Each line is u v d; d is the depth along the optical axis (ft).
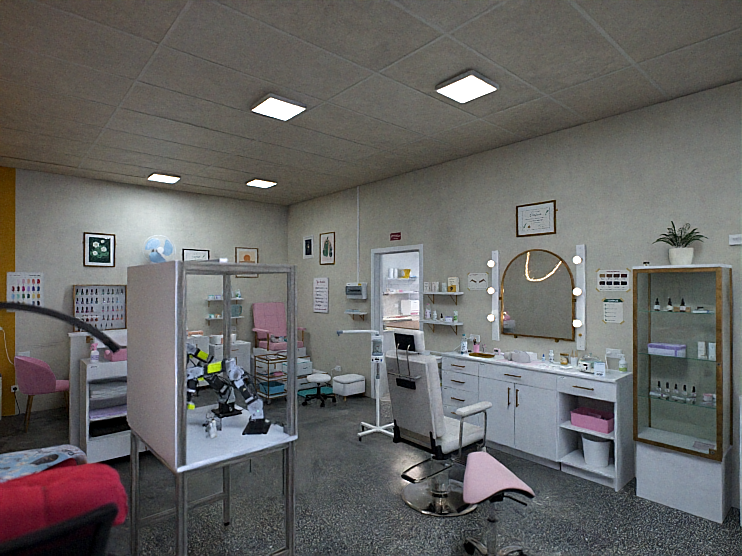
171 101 10.945
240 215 23.356
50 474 4.533
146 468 12.025
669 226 10.870
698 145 10.423
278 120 12.221
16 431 15.076
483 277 15.038
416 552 8.240
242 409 8.625
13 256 17.056
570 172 12.759
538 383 12.126
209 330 22.213
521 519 9.395
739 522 9.268
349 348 20.795
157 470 11.895
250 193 21.972
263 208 24.265
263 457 12.784
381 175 18.373
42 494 4.071
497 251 14.490
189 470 6.107
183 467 6.020
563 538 8.690
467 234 15.564
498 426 13.095
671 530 8.969
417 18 7.520
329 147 14.618
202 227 21.995
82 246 18.579
